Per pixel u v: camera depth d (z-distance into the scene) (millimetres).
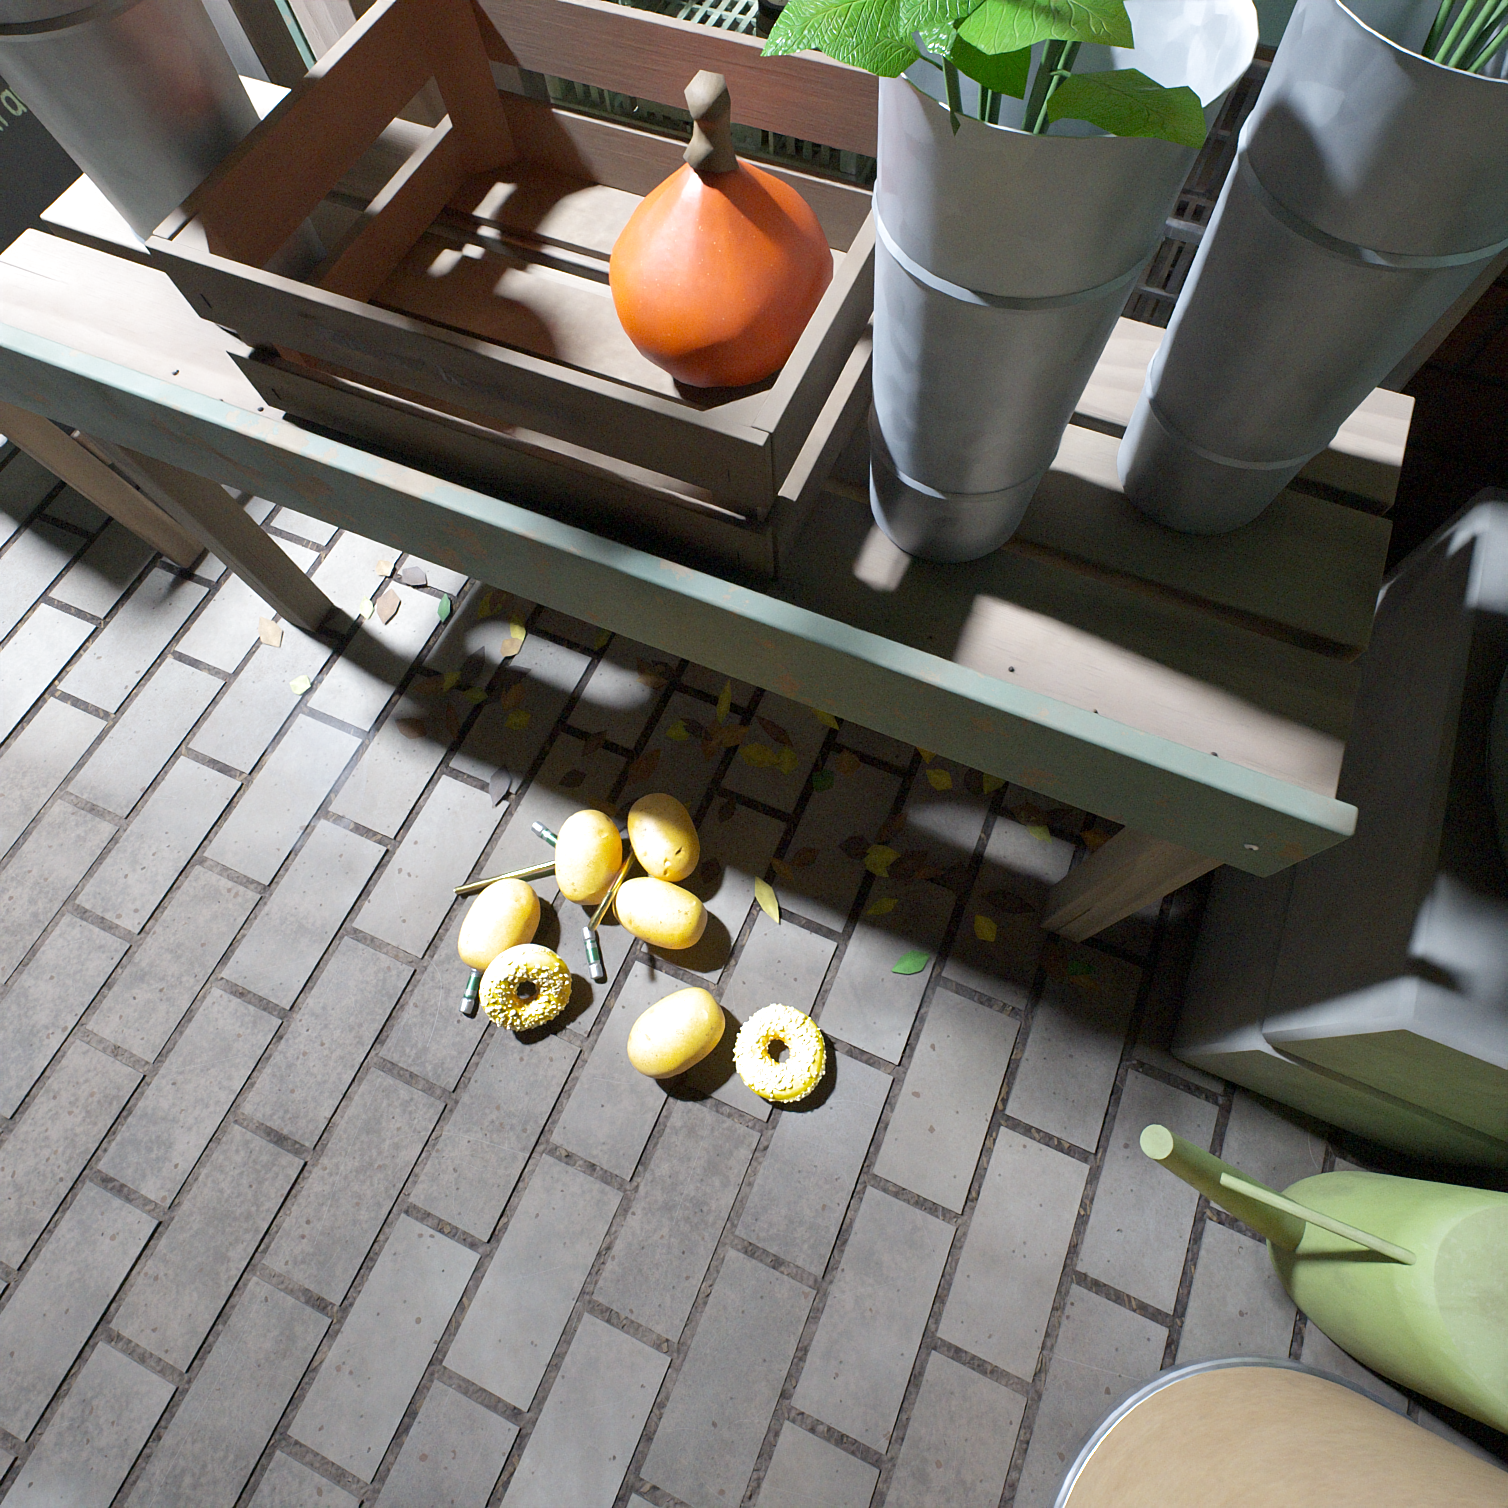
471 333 613
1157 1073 851
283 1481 747
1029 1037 864
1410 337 391
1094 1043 860
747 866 939
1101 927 817
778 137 1018
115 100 473
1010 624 519
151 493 838
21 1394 777
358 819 974
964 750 539
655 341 524
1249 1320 769
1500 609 624
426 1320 790
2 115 844
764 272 504
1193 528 531
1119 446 566
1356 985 581
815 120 553
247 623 1077
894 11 241
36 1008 906
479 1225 817
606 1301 792
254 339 537
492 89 627
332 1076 871
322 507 621
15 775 1009
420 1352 781
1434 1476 528
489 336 609
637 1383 767
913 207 332
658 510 502
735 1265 799
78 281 654
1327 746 483
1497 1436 733
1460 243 339
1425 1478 526
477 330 612
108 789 998
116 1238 822
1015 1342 770
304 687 1037
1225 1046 741
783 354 536
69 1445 762
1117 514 546
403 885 943
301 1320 793
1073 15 217
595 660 1044
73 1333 794
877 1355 769
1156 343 598
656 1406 762
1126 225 319
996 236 320
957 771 974
